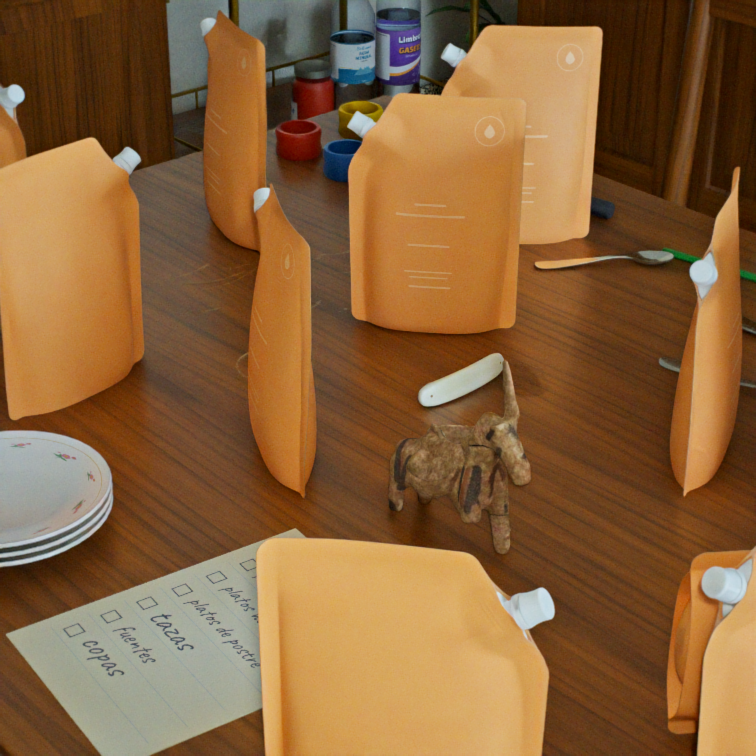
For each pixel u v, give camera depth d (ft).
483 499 3.661
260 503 3.923
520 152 4.452
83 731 3.233
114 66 9.376
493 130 4.410
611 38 11.077
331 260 5.071
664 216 5.364
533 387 4.404
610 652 3.451
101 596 3.609
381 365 4.504
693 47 6.244
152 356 4.542
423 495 3.727
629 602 3.598
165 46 9.555
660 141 11.045
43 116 9.184
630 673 3.393
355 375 4.455
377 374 4.461
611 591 3.632
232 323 4.711
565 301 4.839
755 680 2.794
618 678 3.379
